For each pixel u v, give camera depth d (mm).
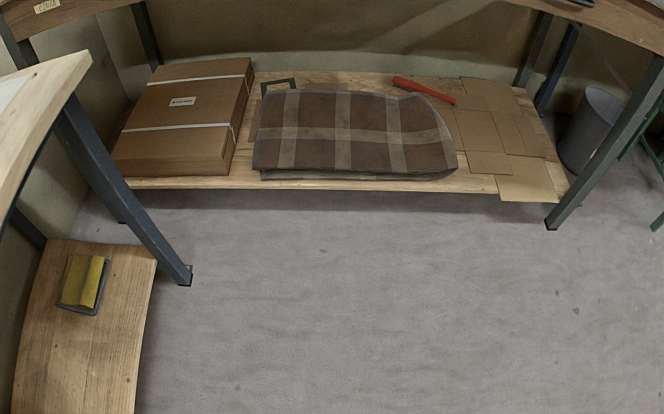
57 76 375
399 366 896
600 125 1047
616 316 949
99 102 1207
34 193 859
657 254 1079
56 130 714
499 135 1146
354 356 911
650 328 911
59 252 837
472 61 1321
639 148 1422
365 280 1031
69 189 1060
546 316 965
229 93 1078
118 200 626
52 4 432
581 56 1215
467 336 940
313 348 920
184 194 1178
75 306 745
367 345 928
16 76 395
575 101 1432
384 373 886
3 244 706
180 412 796
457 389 857
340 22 1202
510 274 1044
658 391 775
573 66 1267
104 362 687
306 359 902
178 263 913
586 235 1126
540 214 1171
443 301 998
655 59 544
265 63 1352
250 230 1110
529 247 1097
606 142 792
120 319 752
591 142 1122
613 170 1316
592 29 1090
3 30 435
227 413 808
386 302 996
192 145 954
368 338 938
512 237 1117
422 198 1192
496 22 1154
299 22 1199
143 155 935
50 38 817
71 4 447
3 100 359
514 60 1292
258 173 1029
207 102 1055
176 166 973
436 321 966
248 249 1074
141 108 1050
